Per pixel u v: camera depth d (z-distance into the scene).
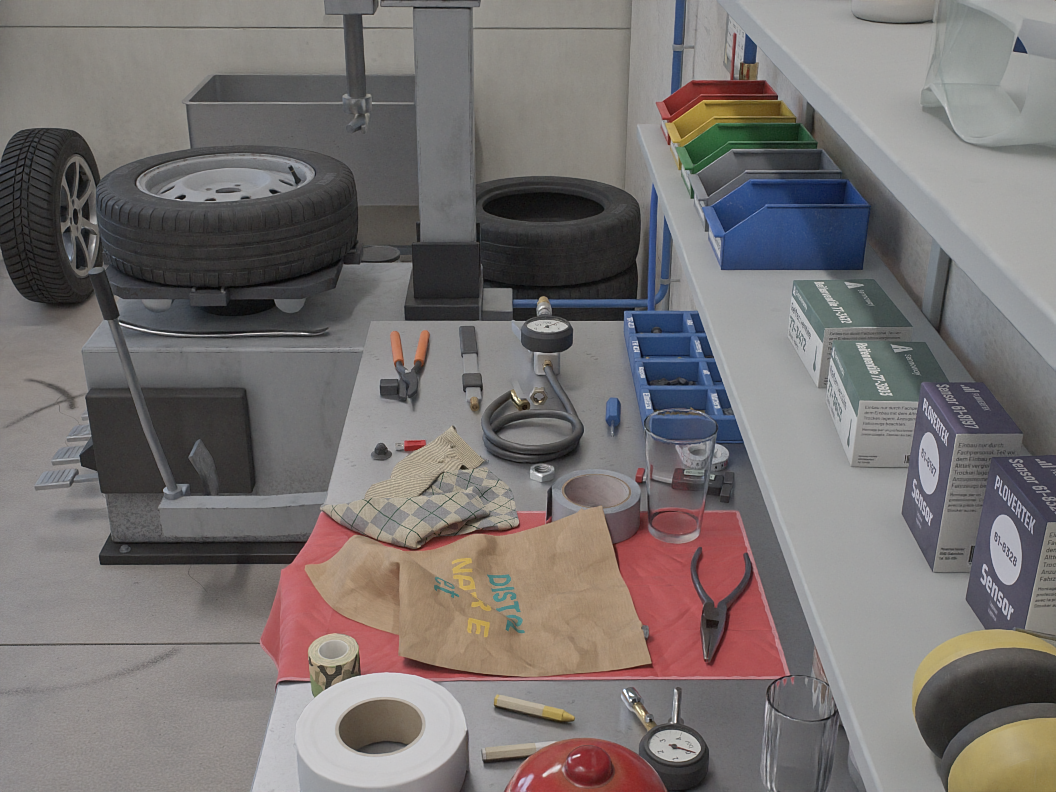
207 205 2.814
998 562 0.810
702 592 1.439
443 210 3.013
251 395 2.976
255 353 2.929
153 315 3.096
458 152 2.952
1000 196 0.608
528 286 3.815
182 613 2.946
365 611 1.413
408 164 4.420
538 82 4.790
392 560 1.385
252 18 4.677
